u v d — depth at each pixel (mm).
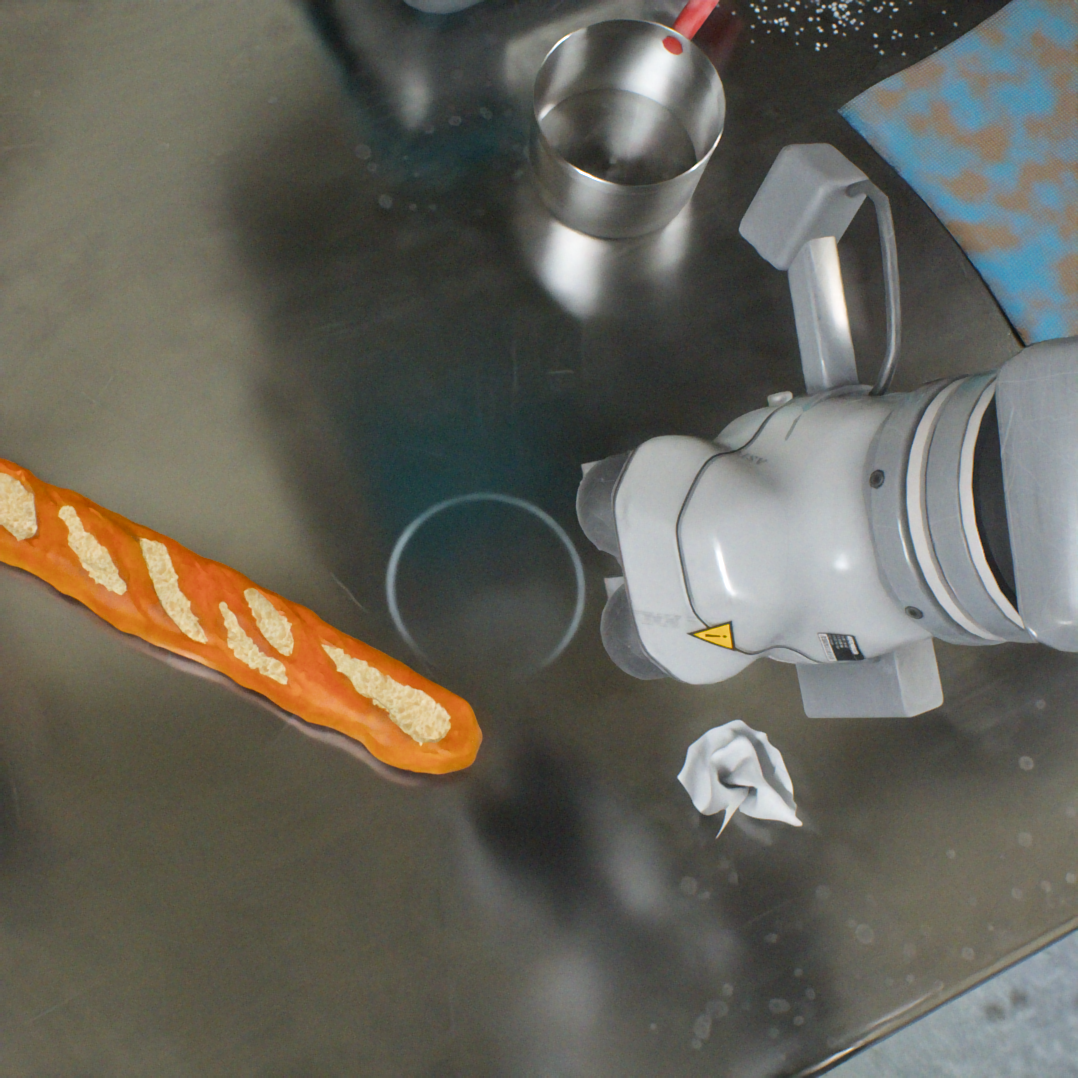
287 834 653
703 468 373
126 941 639
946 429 342
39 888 644
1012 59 769
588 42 723
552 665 677
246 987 635
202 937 640
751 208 395
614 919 646
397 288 726
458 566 689
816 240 389
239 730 665
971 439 337
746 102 760
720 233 739
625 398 714
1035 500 324
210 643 650
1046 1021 1538
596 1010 636
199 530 690
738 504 362
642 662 393
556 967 640
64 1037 627
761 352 722
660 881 651
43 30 761
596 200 705
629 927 646
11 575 682
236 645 650
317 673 646
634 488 381
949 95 762
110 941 638
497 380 715
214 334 717
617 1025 634
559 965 640
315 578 685
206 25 764
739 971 642
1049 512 323
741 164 750
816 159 383
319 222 735
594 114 753
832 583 363
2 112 747
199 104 751
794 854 656
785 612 365
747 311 728
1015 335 728
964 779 667
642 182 743
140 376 710
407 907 645
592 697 673
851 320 728
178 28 763
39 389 707
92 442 700
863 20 775
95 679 669
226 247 730
